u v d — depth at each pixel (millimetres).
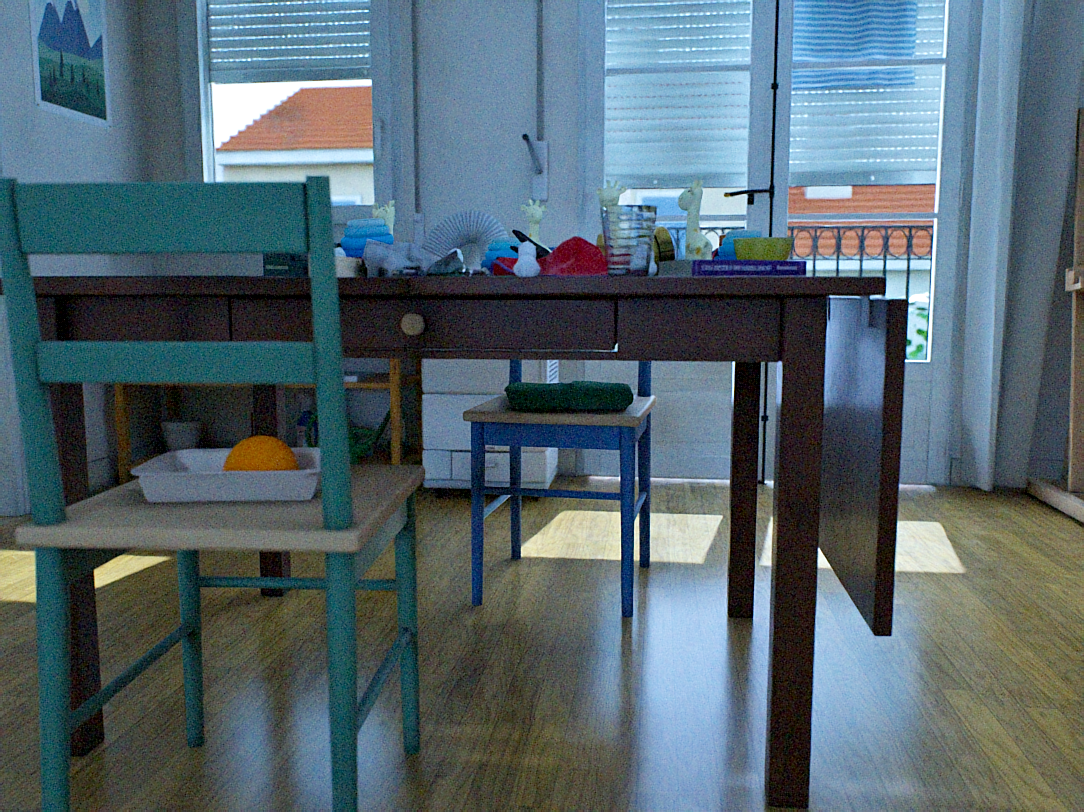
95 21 3263
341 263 1278
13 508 2899
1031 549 2532
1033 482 3140
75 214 953
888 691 1633
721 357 1226
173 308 1320
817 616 2010
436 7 3399
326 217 937
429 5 3402
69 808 1069
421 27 3415
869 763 1383
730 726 1501
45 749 1047
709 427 3414
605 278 1186
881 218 3244
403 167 3488
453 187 3472
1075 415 2961
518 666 1742
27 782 1330
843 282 1147
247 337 1310
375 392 3611
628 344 1240
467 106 3428
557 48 3360
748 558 1983
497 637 1888
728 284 1166
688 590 2185
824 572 2325
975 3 3154
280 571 2131
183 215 946
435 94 3439
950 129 3175
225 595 2149
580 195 3409
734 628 1938
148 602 2101
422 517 2891
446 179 3472
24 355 986
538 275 1304
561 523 2816
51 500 1026
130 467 3341
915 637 1888
